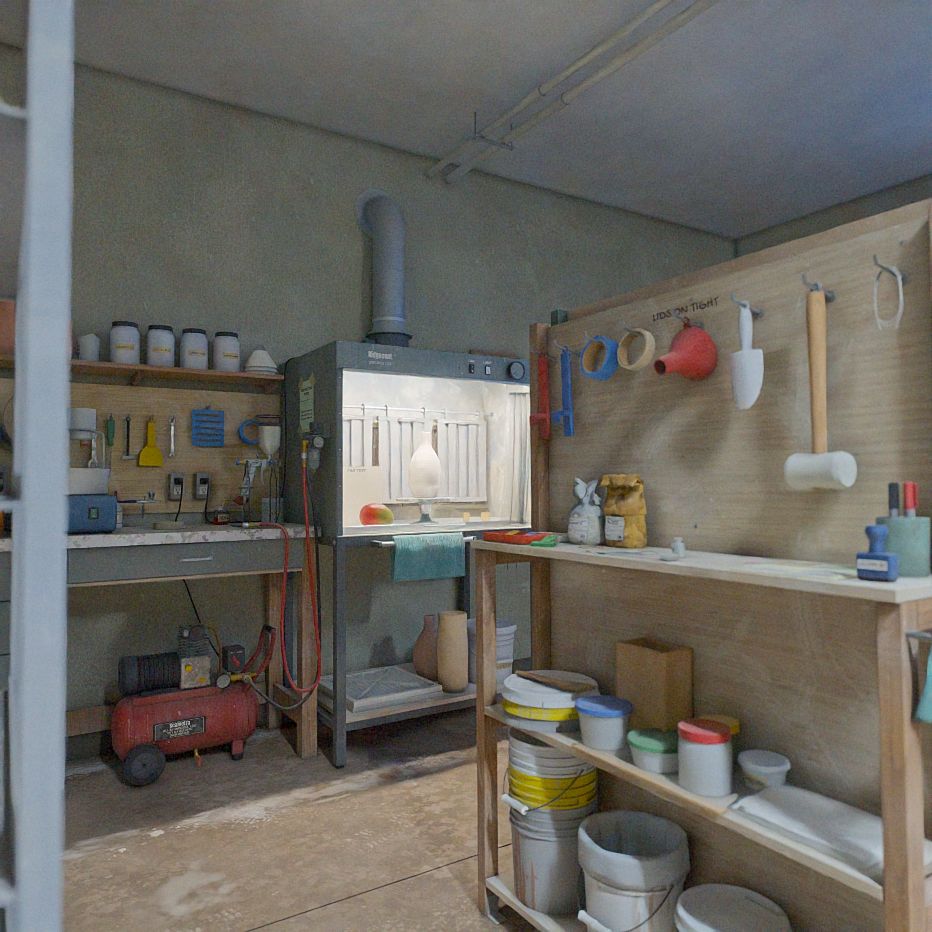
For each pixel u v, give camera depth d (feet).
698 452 4.904
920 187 13.097
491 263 12.784
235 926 5.649
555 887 5.267
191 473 9.924
